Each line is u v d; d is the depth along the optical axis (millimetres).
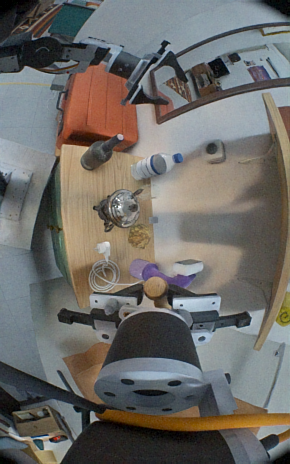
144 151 665
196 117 429
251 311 384
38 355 862
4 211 441
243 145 340
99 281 532
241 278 412
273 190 305
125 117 583
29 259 889
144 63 143
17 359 712
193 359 52
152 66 482
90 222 495
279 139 147
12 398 470
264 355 262
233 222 421
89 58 116
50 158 551
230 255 441
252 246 380
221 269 471
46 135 853
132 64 144
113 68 150
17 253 827
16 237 492
